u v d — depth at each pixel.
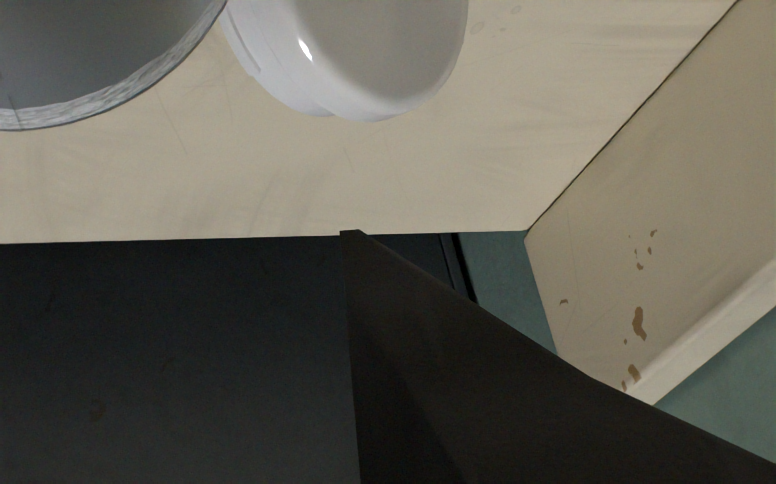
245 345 0.418
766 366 0.347
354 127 0.337
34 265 0.406
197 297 0.419
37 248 0.408
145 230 0.354
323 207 0.365
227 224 0.361
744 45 0.326
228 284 0.424
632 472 0.080
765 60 0.320
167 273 0.419
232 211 0.356
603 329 0.371
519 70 0.333
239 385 0.411
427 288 0.112
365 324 0.107
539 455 0.083
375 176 0.358
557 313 0.388
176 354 0.409
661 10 0.326
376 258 0.121
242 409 0.409
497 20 0.314
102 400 0.395
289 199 0.358
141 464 0.391
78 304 0.405
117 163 0.327
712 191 0.336
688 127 0.342
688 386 0.371
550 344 0.421
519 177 0.375
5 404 0.385
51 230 0.345
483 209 0.385
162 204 0.346
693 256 0.342
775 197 0.319
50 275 0.406
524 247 0.431
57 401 0.391
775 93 0.318
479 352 0.099
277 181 0.349
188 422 0.401
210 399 0.406
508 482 0.080
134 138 0.321
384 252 0.122
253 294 0.426
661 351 0.352
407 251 0.451
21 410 0.386
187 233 0.360
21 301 0.400
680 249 0.345
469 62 0.325
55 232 0.346
